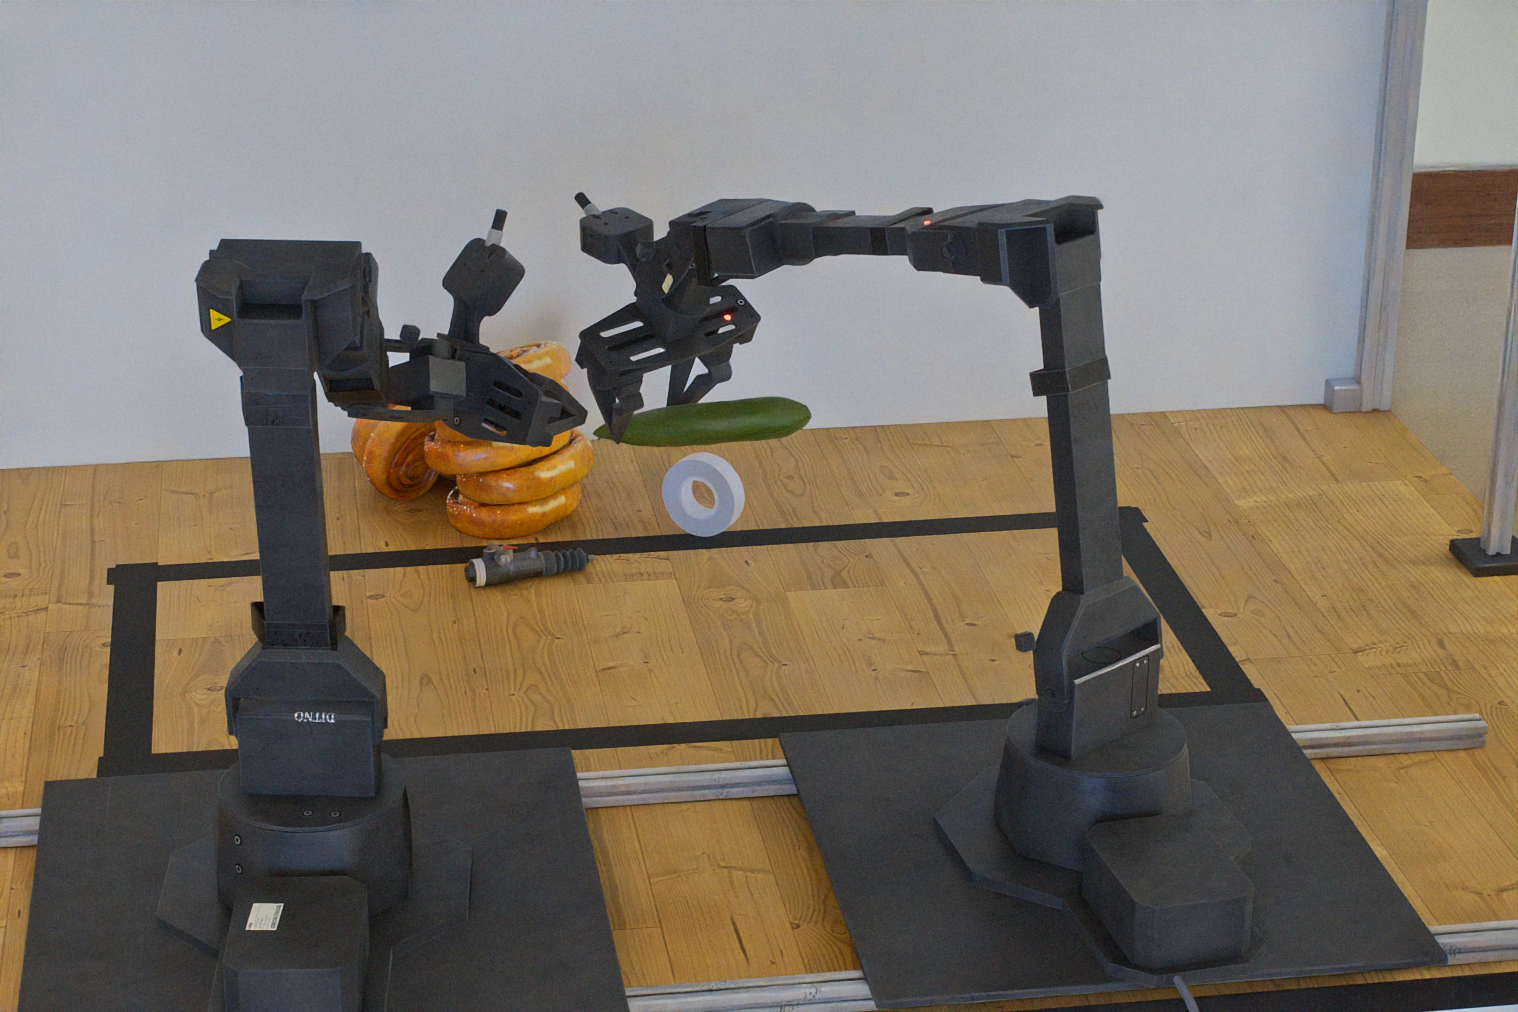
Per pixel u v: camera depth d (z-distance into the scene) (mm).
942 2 2800
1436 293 3056
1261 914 2042
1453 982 2023
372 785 2008
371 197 2785
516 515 2678
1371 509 2765
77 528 2699
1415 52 2860
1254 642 2500
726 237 2190
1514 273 2557
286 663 1968
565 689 2409
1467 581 2618
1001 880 2063
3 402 2803
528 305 2848
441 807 2171
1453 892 2124
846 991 1965
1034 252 2000
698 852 2168
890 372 2931
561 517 2722
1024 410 2968
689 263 2260
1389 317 2959
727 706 2383
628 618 2533
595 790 2221
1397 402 3097
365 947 1940
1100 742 2085
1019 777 2085
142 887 2062
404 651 2471
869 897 2058
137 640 2485
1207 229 2927
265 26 2711
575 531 2703
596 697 2396
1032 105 2851
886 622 2530
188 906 2022
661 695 2400
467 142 2779
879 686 2418
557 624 2521
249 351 1858
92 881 2069
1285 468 2856
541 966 1972
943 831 2128
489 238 2244
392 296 2823
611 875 2136
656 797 2231
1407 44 2862
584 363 2324
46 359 2794
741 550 2667
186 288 2790
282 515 1917
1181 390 2987
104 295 2780
